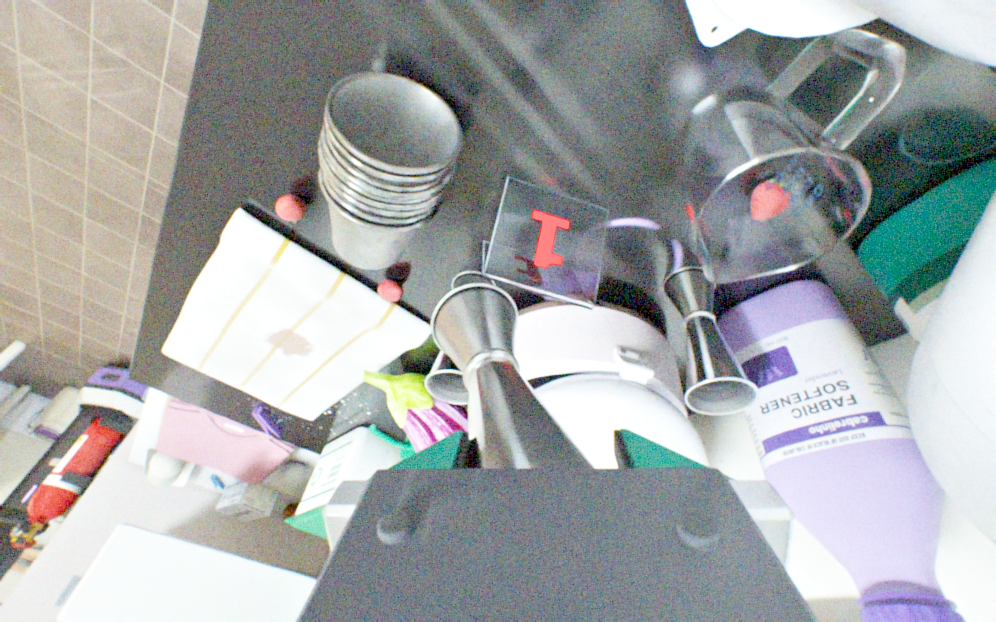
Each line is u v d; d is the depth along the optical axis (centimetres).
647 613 5.8
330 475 65.3
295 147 35.2
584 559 6.6
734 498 7.6
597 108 29.9
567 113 30.4
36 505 102.0
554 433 12.9
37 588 93.9
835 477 27.9
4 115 144.2
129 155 148.8
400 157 32.9
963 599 30.2
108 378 242.7
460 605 6.1
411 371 55.7
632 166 32.4
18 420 289.4
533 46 27.7
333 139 24.9
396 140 31.9
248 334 53.8
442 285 44.0
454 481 8.6
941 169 29.6
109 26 119.3
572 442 13.0
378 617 6.0
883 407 28.4
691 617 5.7
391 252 33.7
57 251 190.0
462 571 6.6
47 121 143.6
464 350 18.9
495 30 27.4
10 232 185.3
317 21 28.4
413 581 6.5
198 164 37.6
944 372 9.5
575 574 6.4
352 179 25.8
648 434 32.6
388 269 43.4
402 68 29.7
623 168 32.7
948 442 9.8
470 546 7.1
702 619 5.6
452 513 7.8
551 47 27.6
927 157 29.2
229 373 60.9
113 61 126.2
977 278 8.4
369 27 28.2
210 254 45.4
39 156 154.4
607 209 35.0
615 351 36.2
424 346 51.6
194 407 76.7
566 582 6.3
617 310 40.2
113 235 178.0
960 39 9.3
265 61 30.7
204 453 90.8
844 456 28.0
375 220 28.3
